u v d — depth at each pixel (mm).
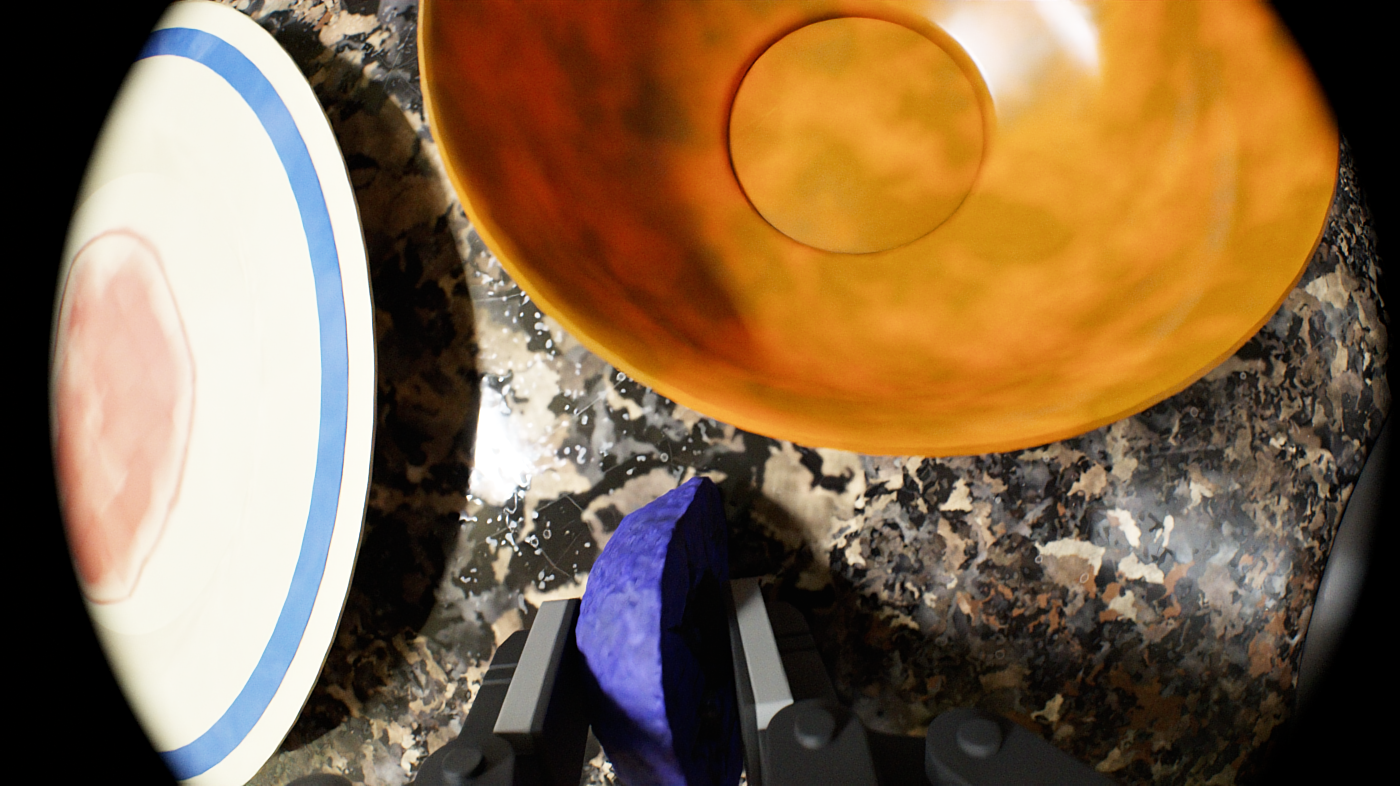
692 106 123
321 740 135
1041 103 114
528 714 76
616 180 114
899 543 123
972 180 122
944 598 121
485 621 131
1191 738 113
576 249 93
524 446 133
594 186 110
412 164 140
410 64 142
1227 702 112
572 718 90
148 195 146
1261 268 67
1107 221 103
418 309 137
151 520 139
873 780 60
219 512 137
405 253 139
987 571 120
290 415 122
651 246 113
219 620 124
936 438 67
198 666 123
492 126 87
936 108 124
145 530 140
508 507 132
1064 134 111
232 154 129
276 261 125
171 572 138
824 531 124
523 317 134
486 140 84
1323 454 113
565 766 82
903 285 115
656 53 120
